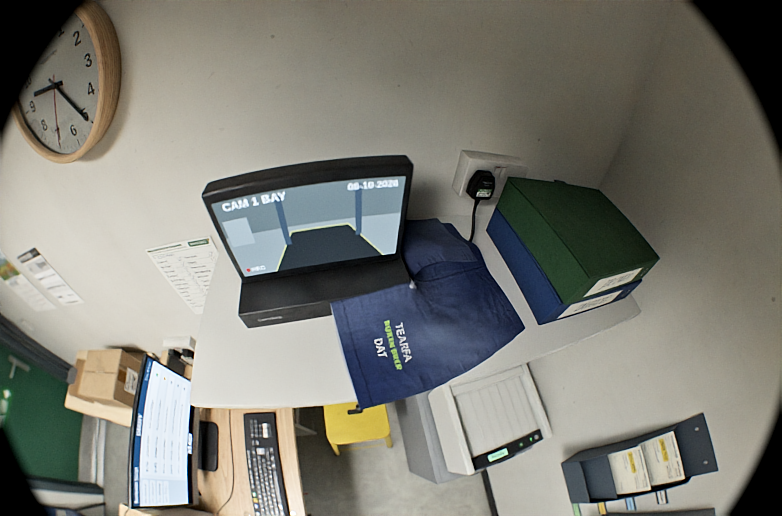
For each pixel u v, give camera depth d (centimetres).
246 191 23.7
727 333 18.1
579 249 30.4
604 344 56.6
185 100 23.9
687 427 23.3
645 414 37.8
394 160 27.3
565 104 34.6
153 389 51.9
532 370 92.5
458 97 34.1
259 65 24.3
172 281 52.1
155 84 19.3
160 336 71.6
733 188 14.2
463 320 37.8
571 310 37.3
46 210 20.3
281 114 31.6
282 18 19.5
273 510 59.6
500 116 37.3
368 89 31.4
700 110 15.6
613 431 47.7
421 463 100.0
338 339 34.6
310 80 28.4
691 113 18.2
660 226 35.8
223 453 71.1
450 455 76.8
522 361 34.7
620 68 25.2
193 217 41.0
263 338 34.0
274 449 75.4
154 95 20.6
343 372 32.3
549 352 35.8
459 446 68.8
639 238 36.7
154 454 41.9
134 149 25.4
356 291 35.5
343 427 95.0
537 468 80.9
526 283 41.4
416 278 40.2
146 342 73.2
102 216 30.9
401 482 128.0
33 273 26.6
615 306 42.7
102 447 87.6
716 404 17.4
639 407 40.4
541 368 86.8
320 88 29.8
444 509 115.9
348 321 35.1
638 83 26.8
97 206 28.7
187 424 62.9
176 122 25.9
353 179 26.7
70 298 41.7
